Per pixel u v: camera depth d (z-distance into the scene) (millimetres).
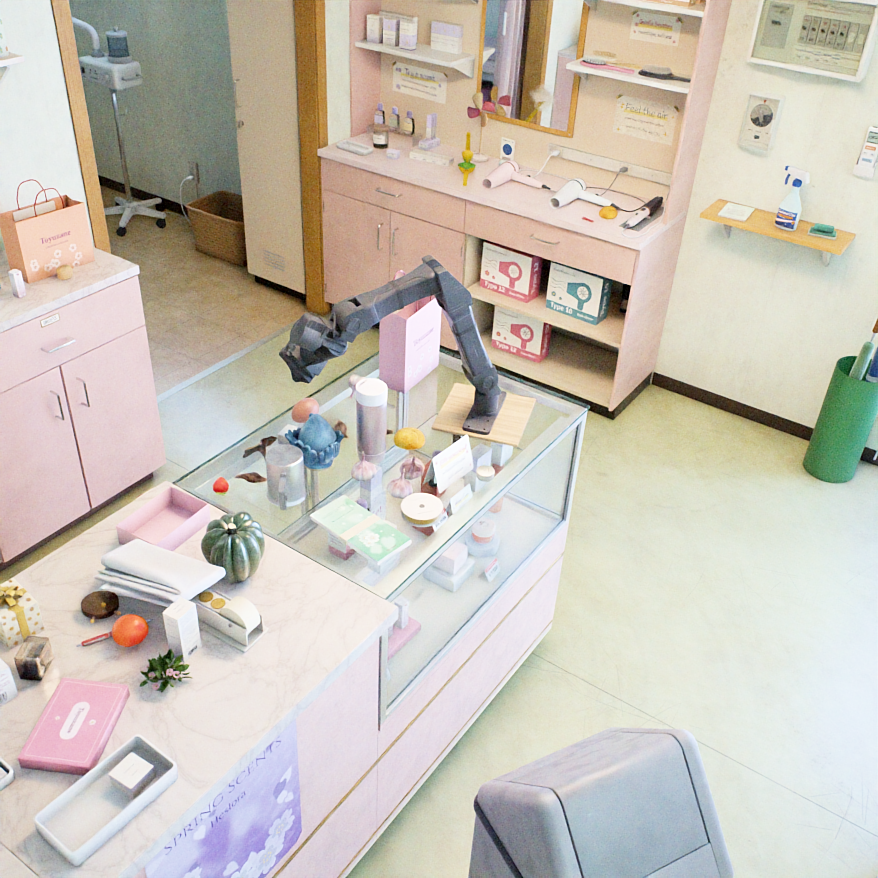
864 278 3587
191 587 1738
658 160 3822
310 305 4762
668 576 3303
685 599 3214
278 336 4564
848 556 3430
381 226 4264
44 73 3032
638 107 3767
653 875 1649
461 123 4277
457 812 2520
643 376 4202
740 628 3114
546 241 3755
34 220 2883
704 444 3972
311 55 4030
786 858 2452
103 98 5658
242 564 1814
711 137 3674
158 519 2037
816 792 2617
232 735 1597
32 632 1748
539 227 3785
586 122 3926
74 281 2981
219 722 1617
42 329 2880
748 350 4000
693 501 3654
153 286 4937
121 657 1724
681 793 1693
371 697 2010
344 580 1912
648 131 3789
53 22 2994
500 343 4336
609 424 4064
